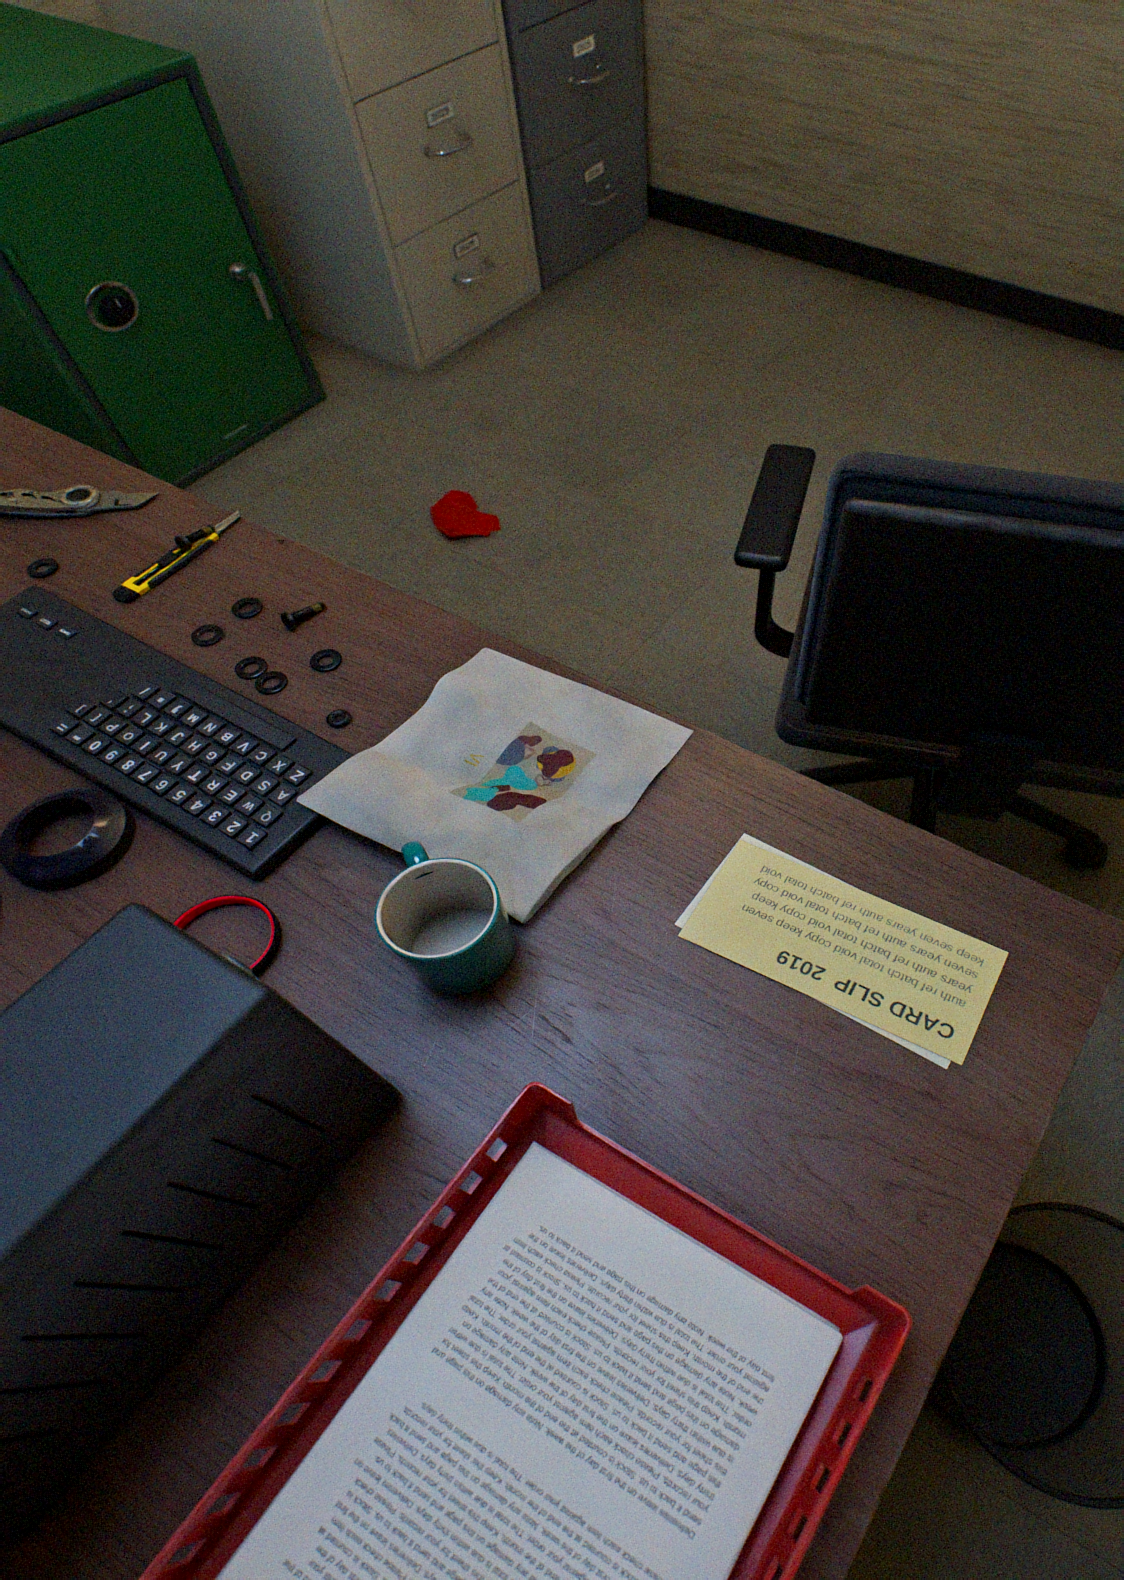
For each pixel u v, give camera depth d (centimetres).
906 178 246.5
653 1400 55.0
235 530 103.2
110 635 91.6
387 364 244.6
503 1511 51.9
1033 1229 125.6
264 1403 56.9
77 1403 49.9
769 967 73.5
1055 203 232.9
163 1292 51.8
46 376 184.5
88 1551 52.8
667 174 280.5
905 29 221.1
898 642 91.1
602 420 231.2
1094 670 89.0
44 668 89.0
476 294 245.1
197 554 100.5
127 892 77.1
